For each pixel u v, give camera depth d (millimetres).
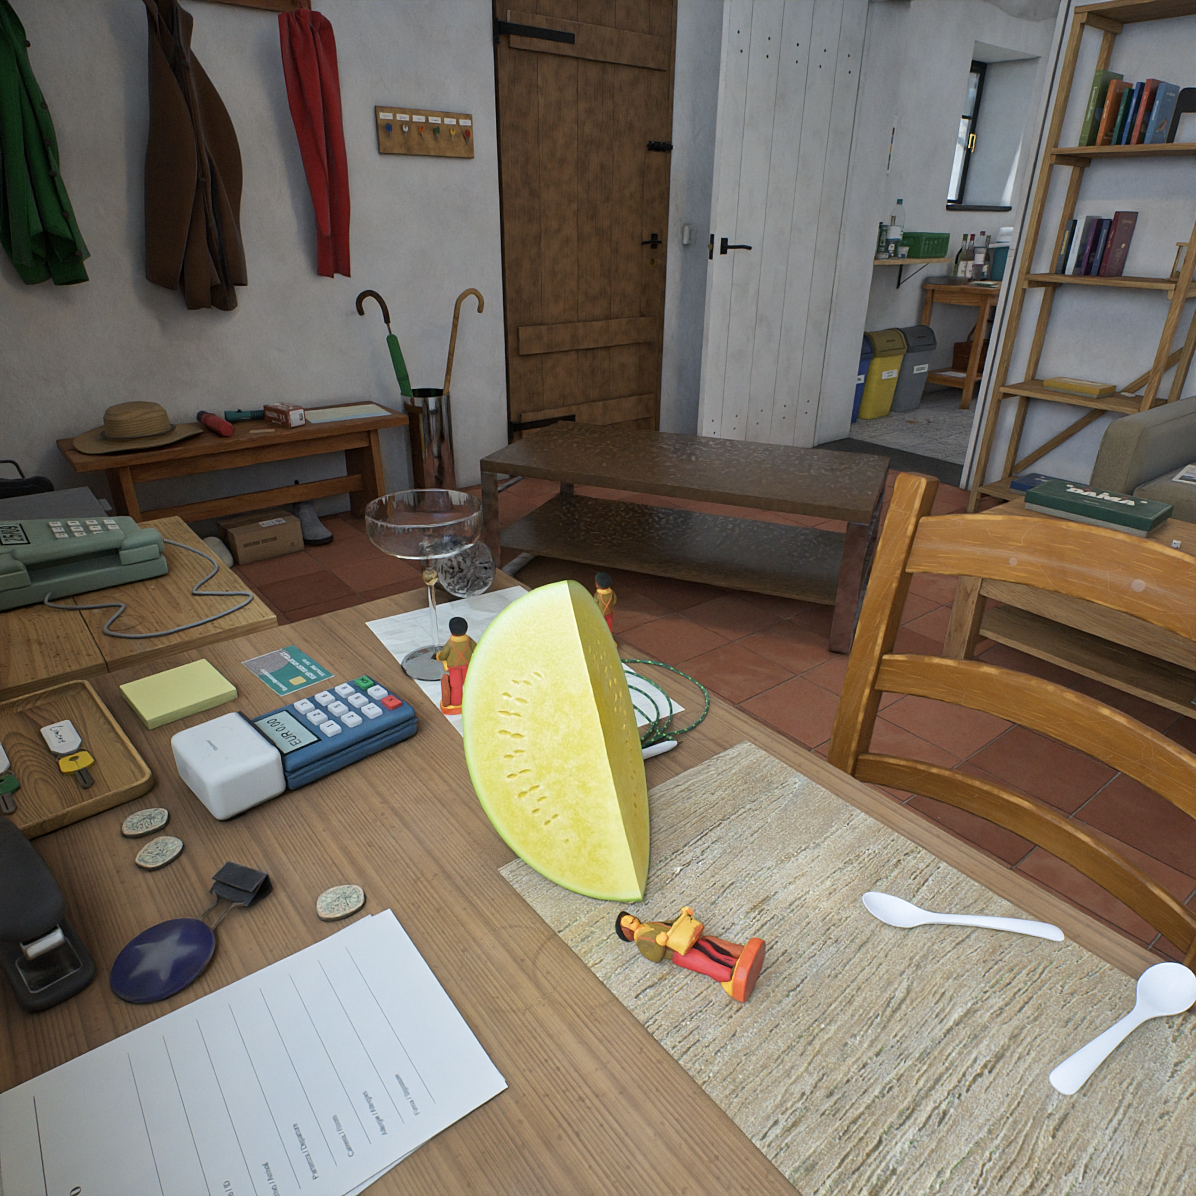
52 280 2584
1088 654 2079
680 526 2898
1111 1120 412
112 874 554
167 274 2662
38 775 641
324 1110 410
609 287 3917
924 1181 384
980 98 5776
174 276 2669
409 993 472
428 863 568
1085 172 3168
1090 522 2086
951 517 886
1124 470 2560
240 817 607
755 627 2562
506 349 3704
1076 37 2824
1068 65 2863
